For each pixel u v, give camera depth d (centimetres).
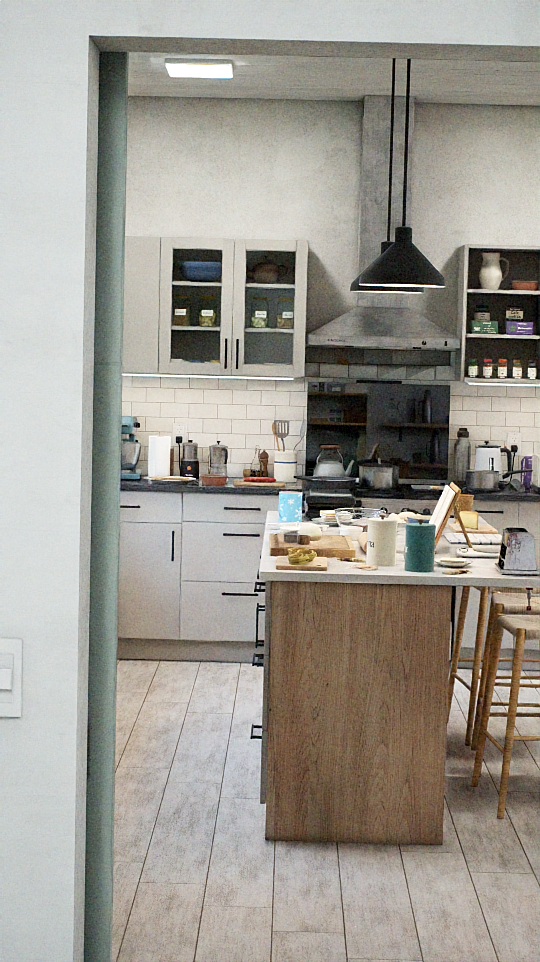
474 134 941.6
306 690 589.9
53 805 270.7
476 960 484.2
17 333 264.8
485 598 739.8
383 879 554.7
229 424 955.8
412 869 565.9
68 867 271.5
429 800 592.4
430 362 951.5
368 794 592.6
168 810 628.3
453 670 778.8
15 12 260.9
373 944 495.0
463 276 919.1
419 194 944.6
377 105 916.8
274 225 947.1
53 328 264.7
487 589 740.1
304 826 593.8
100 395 282.3
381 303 924.8
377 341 903.6
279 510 733.9
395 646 588.3
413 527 591.6
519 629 628.7
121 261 280.5
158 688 841.6
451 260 947.3
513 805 646.8
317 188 945.1
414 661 588.6
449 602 586.8
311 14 260.3
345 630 588.1
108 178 279.4
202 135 943.7
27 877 271.7
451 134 941.7
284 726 591.0
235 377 924.7
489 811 637.7
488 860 577.6
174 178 945.8
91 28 260.9
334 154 943.5
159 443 923.7
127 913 516.0
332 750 591.5
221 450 927.1
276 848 585.3
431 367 951.7
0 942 272.6
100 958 290.0
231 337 918.4
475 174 943.3
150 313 917.9
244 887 543.2
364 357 951.8
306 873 558.9
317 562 599.2
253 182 945.3
